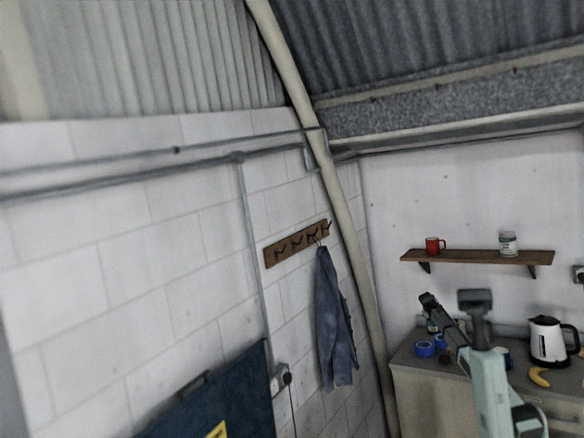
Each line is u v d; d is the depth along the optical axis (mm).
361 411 3000
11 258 1314
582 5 1844
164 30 1928
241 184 2073
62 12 1591
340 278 2853
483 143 2701
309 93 2573
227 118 2055
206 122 1946
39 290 1371
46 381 1382
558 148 2520
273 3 2311
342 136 2612
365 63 2312
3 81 1374
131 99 1781
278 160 2361
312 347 2556
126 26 1794
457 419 2604
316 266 2502
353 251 2864
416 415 2734
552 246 2633
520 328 2796
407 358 2756
